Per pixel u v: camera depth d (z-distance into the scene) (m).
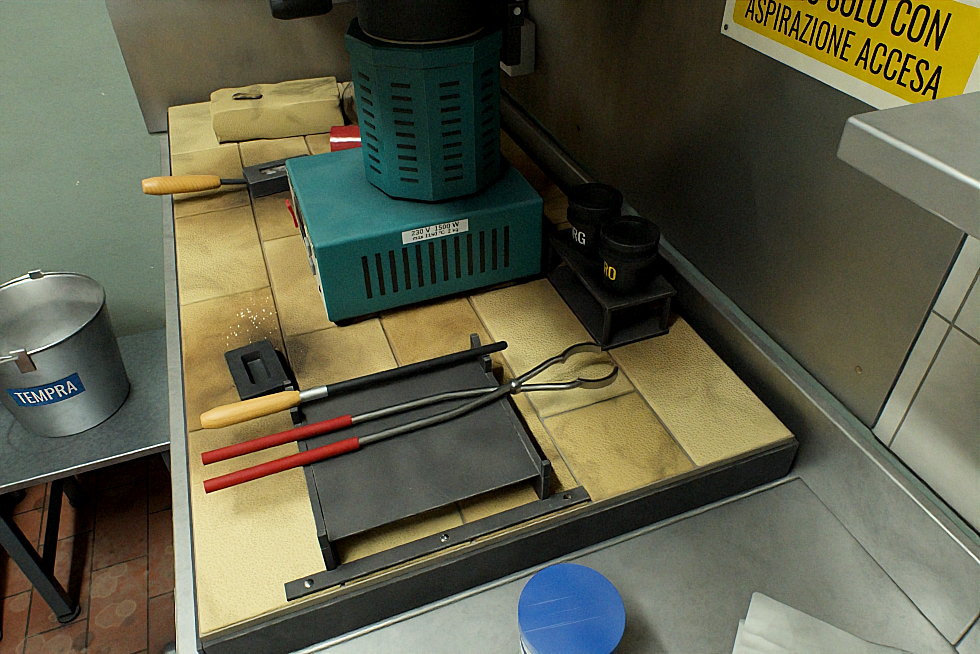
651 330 0.844
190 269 0.965
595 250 0.867
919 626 0.631
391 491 0.626
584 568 0.583
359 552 0.621
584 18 1.012
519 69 1.203
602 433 0.726
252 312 0.890
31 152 1.414
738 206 0.786
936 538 0.604
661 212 0.939
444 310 0.888
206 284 0.938
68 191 1.483
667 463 0.695
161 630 1.546
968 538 0.586
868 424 0.678
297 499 0.666
